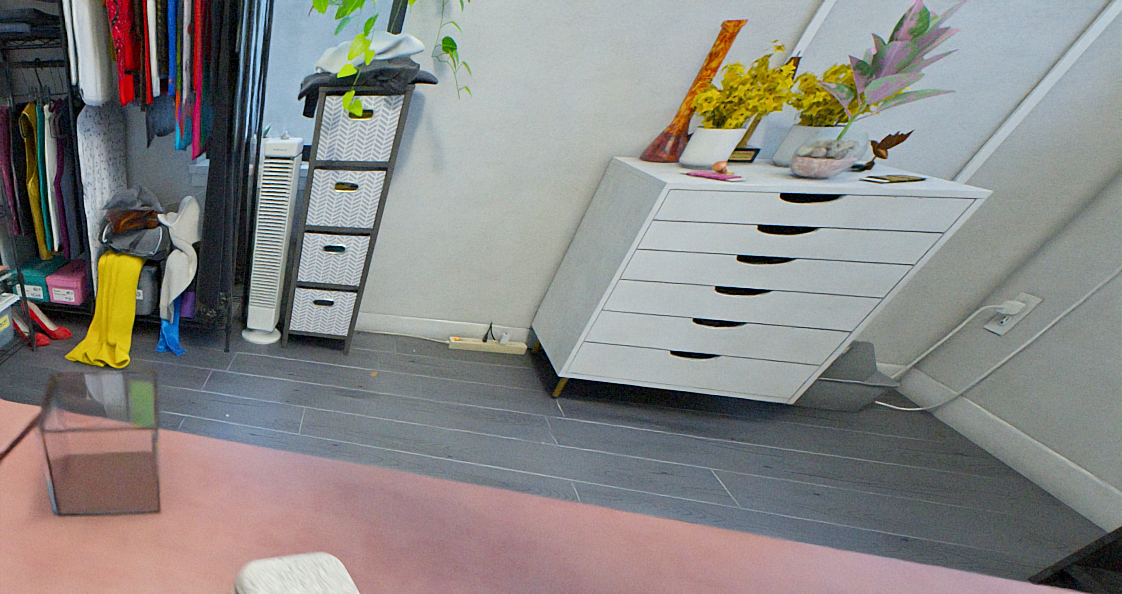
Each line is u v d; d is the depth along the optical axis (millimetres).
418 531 344
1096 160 1425
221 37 1556
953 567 1237
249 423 1811
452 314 2224
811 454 1586
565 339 1790
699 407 1806
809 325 1479
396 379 2022
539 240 1959
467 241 2039
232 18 1542
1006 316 1596
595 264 1690
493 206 1941
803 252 1389
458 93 1632
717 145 1464
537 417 1787
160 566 326
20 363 2226
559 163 1803
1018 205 1519
